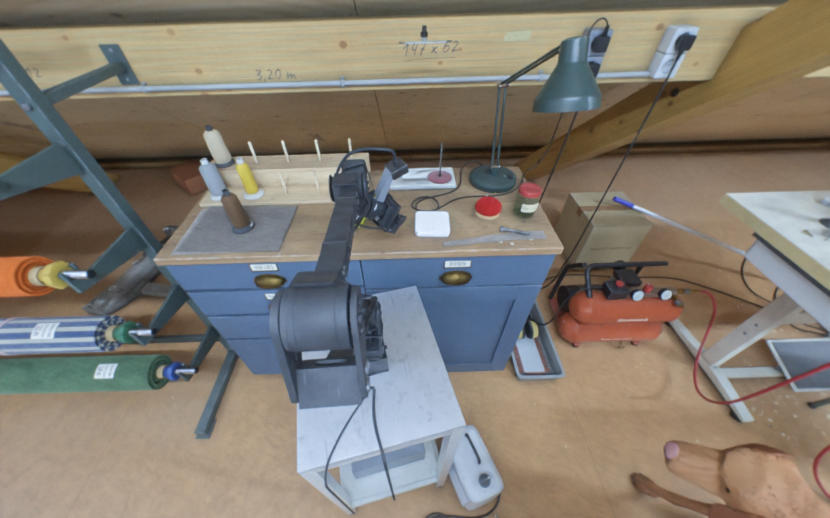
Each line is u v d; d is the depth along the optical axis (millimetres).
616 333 1478
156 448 1299
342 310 293
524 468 1221
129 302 1839
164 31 923
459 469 1043
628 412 1358
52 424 1374
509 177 1070
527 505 1141
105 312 1763
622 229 1726
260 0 878
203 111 1769
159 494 1188
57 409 1419
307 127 2148
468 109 1869
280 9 918
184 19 951
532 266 934
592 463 1228
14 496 1193
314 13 941
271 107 1736
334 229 457
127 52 958
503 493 1167
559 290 1693
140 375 1155
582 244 1823
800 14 808
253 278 948
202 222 978
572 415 1354
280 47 957
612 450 1258
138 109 1706
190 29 921
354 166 711
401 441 663
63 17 926
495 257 904
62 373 1160
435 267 929
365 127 2189
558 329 1573
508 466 1227
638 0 925
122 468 1250
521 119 2106
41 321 992
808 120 2348
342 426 686
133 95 1044
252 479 1215
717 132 2653
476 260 911
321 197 1046
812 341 1441
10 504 1176
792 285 957
